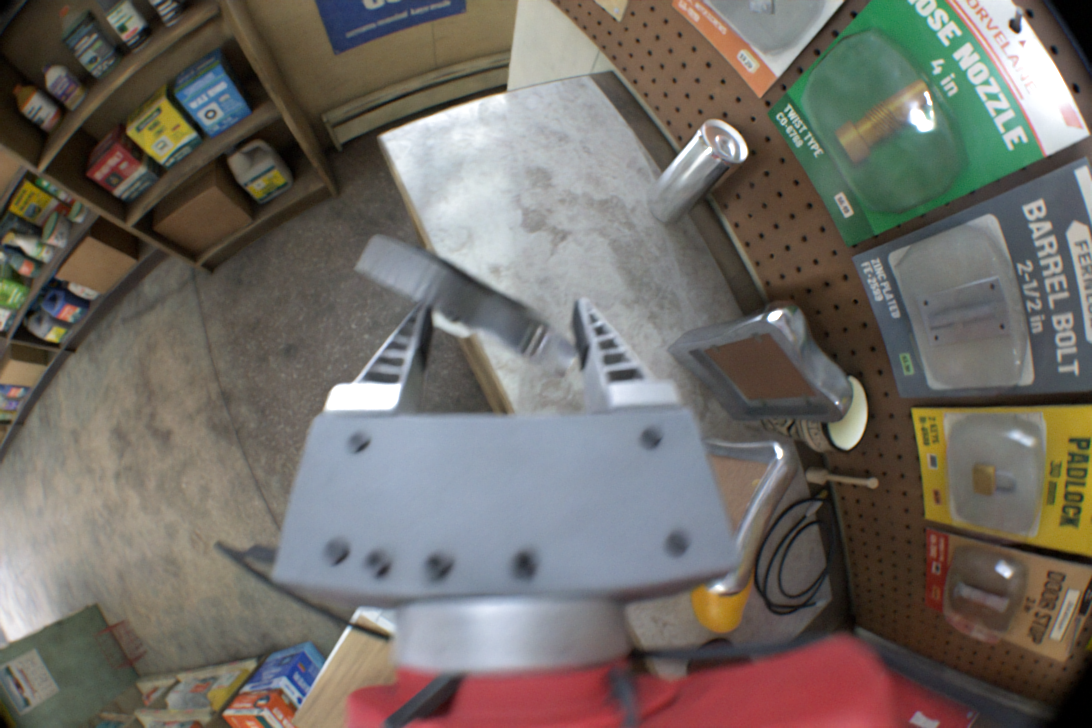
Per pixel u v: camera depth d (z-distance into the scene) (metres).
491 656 0.057
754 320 0.232
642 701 0.051
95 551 0.841
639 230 0.383
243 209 0.988
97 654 0.570
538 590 0.075
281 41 0.675
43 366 0.761
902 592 0.253
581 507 0.089
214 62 0.490
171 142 0.587
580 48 0.439
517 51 0.588
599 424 0.107
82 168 0.399
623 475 0.096
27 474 0.735
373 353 1.196
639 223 0.385
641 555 0.081
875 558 0.301
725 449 0.297
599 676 0.060
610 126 0.397
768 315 0.222
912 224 0.169
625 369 0.140
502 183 0.368
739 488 0.256
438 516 0.086
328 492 0.087
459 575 0.076
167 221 0.771
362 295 1.211
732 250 0.401
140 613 0.858
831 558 0.370
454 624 0.063
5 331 0.436
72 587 0.731
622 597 0.082
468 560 0.079
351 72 0.956
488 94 1.374
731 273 0.397
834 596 0.376
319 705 0.417
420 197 0.354
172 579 0.942
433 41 0.999
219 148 0.685
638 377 0.142
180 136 0.597
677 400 0.123
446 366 1.226
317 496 0.085
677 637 0.338
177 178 0.658
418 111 1.321
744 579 0.203
